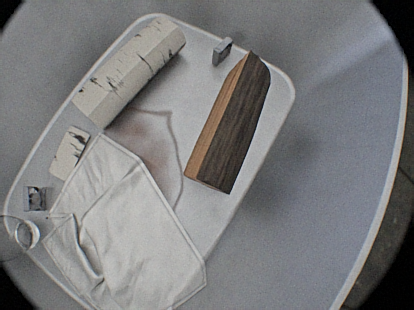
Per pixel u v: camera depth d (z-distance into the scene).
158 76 0.426
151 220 0.356
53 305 0.274
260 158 0.384
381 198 0.145
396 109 0.172
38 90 0.348
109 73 0.332
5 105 0.300
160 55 0.364
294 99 0.409
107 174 0.375
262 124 0.400
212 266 0.312
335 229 0.173
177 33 0.368
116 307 0.316
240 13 0.376
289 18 0.332
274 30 0.367
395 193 0.743
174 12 0.450
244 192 0.368
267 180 0.335
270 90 0.418
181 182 0.374
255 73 0.336
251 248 0.264
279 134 0.390
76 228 0.343
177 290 0.326
